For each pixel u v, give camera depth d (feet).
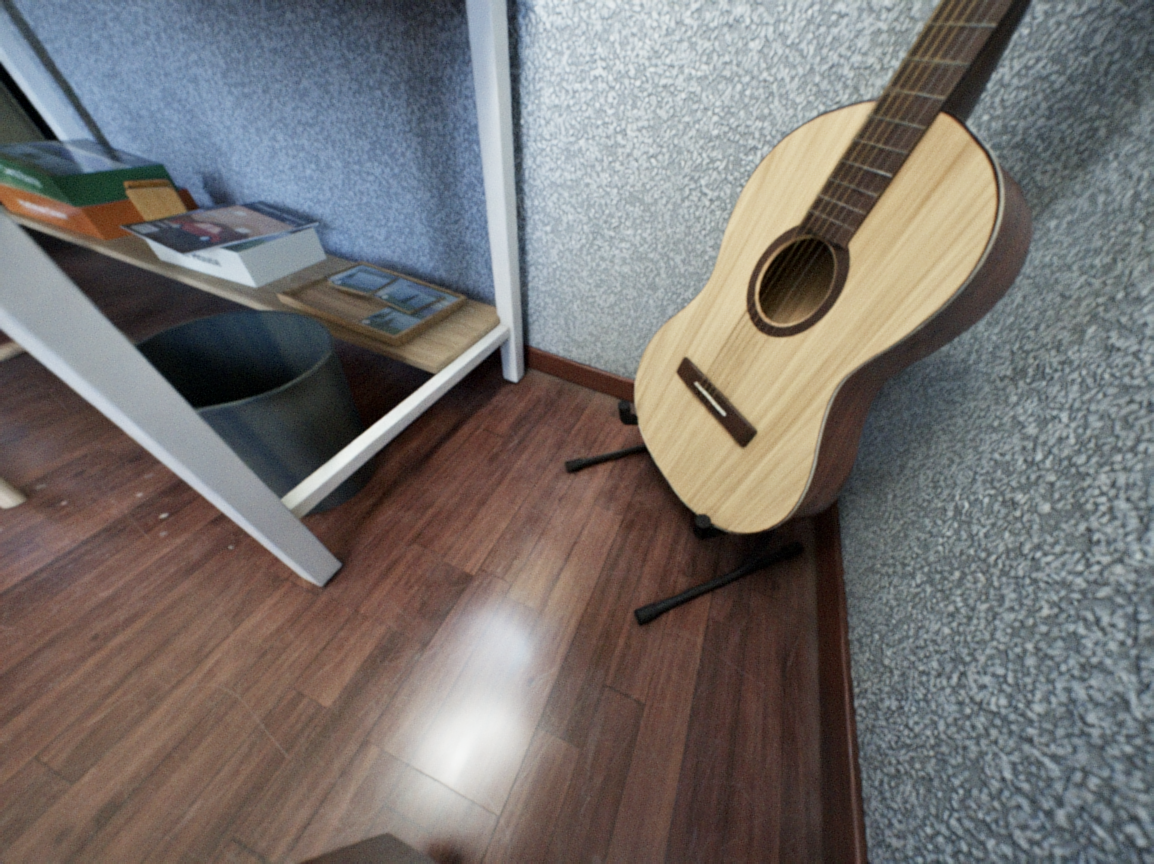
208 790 1.357
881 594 1.686
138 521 1.987
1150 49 1.266
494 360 3.318
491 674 1.703
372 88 2.257
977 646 1.183
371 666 1.670
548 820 1.406
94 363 0.894
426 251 2.904
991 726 1.062
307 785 1.395
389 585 1.914
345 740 1.492
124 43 2.660
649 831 1.418
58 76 3.083
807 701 1.778
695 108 1.784
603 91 1.868
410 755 1.484
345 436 1.977
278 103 2.538
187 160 3.182
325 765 1.437
